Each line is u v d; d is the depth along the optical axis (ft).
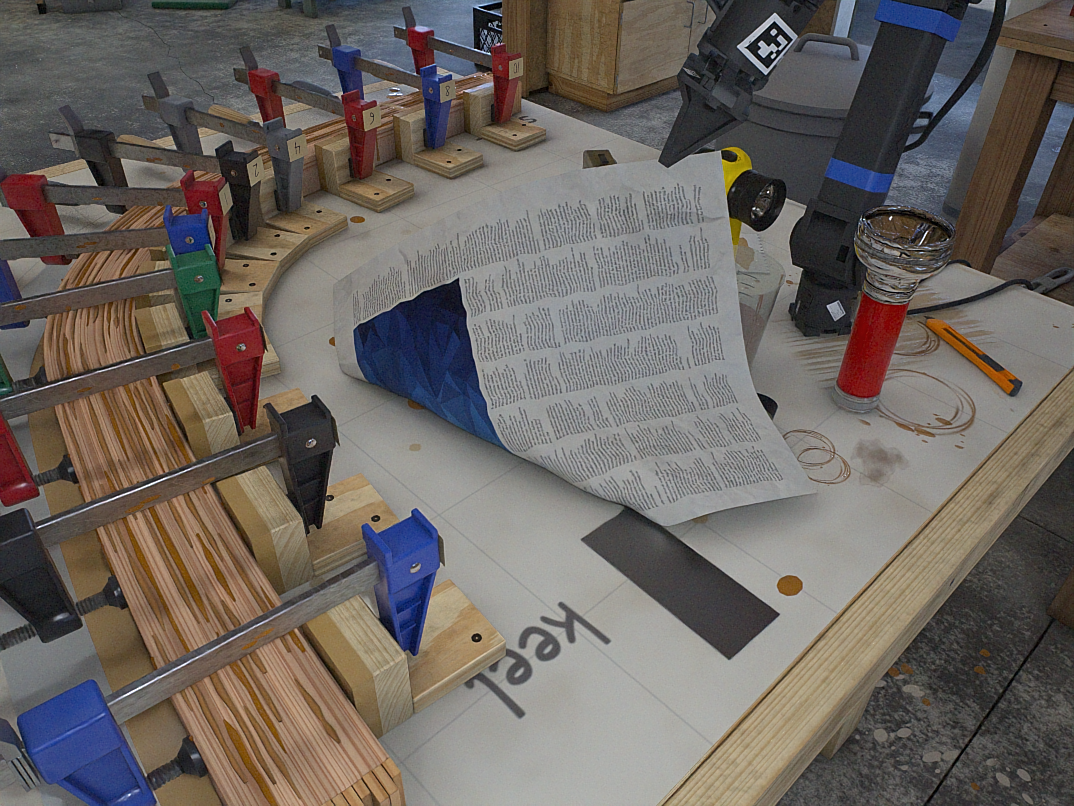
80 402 2.411
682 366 2.545
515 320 2.469
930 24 2.477
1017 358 2.963
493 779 1.746
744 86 2.079
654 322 2.531
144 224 3.265
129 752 1.485
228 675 1.731
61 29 15.011
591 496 2.394
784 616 2.081
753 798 1.726
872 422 2.673
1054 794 4.454
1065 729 4.748
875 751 4.625
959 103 12.825
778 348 2.987
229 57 13.937
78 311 2.779
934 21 2.469
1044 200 7.929
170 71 13.330
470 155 4.128
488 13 13.087
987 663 5.078
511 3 12.088
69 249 2.737
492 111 4.411
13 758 1.339
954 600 5.444
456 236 2.564
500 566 2.189
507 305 2.476
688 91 2.134
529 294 2.475
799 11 1.967
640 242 2.456
